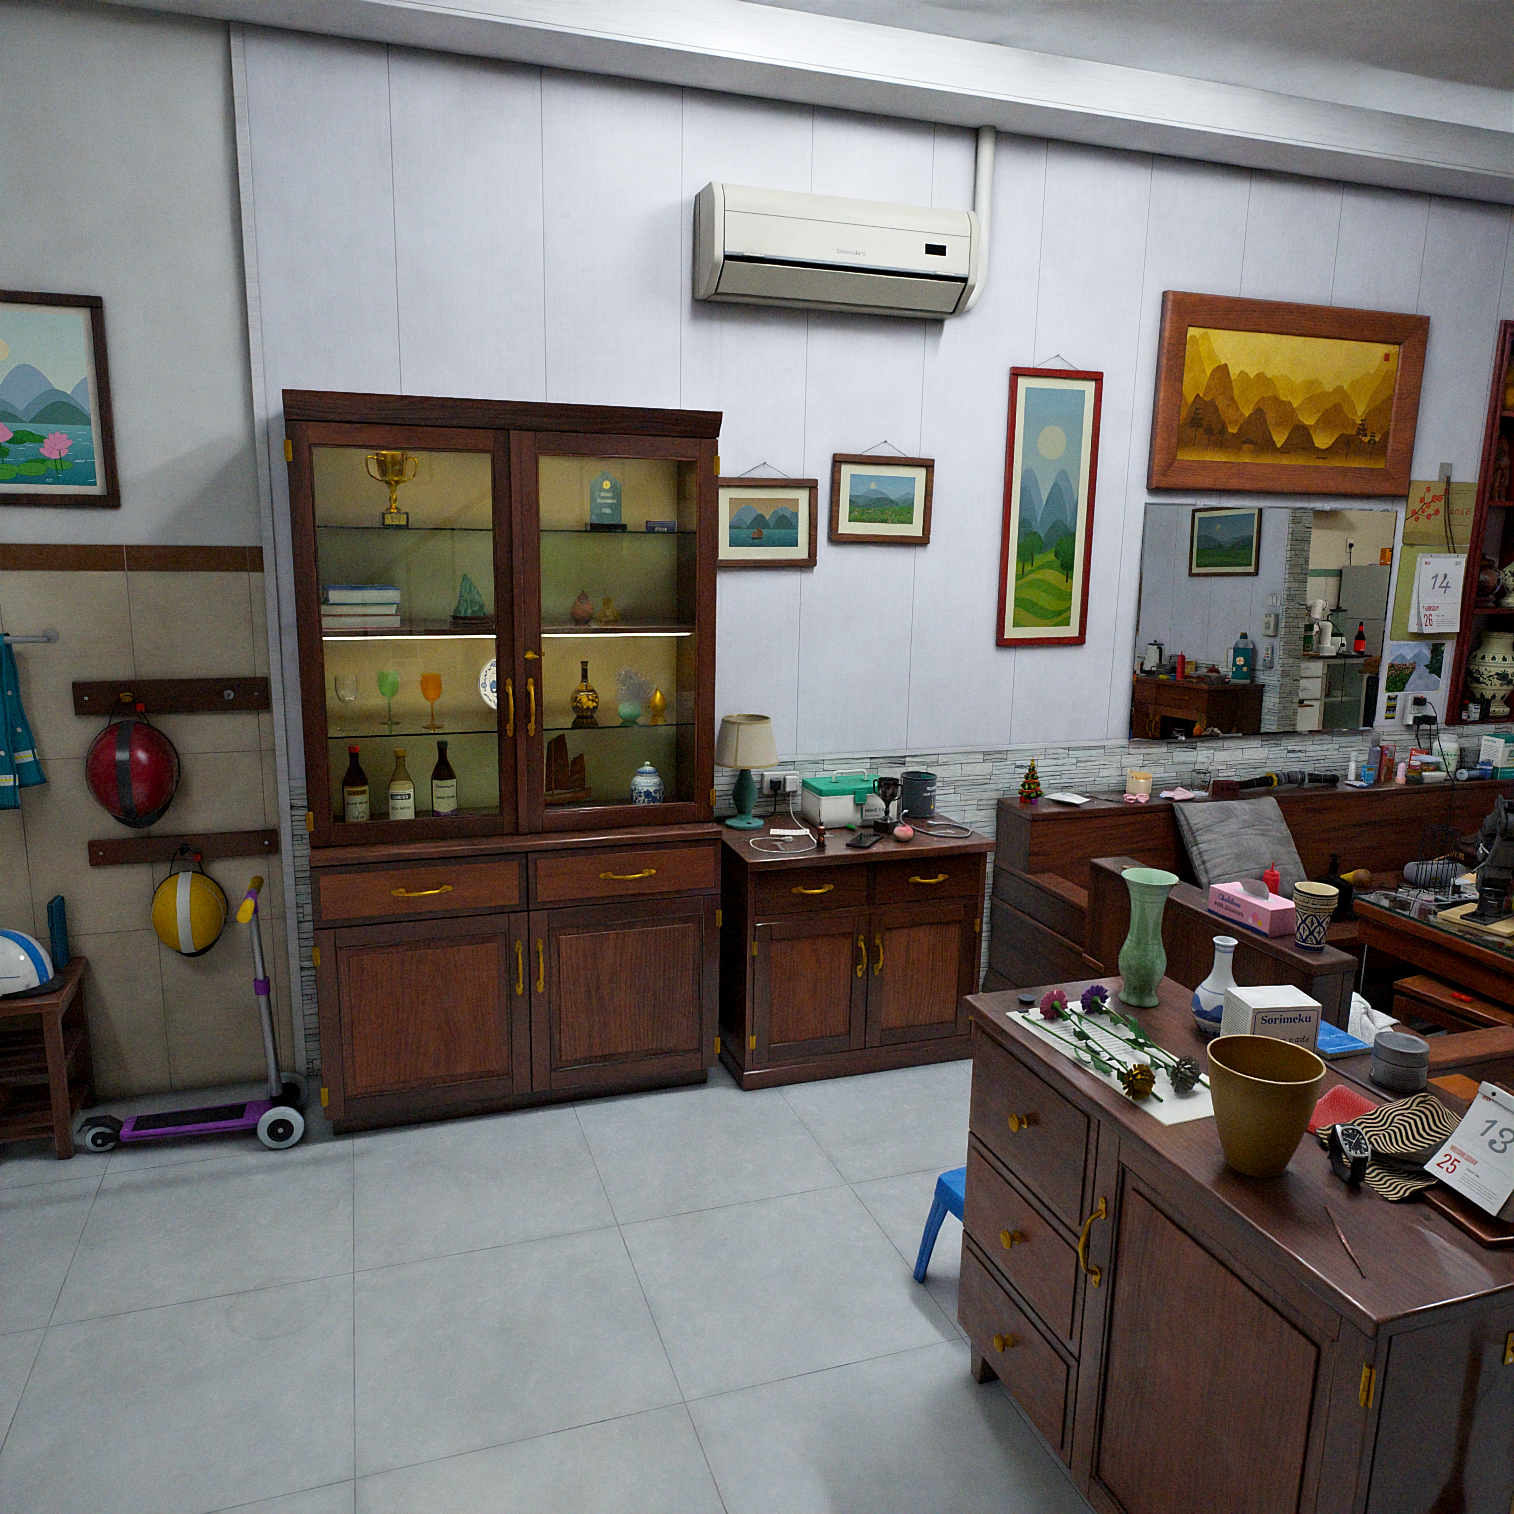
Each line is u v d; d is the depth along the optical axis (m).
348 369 3.164
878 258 3.385
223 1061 3.421
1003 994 2.180
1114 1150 1.780
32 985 2.975
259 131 2.990
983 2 3.256
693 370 3.466
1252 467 4.149
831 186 3.493
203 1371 2.288
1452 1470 1.414
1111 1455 1.829
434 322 3.211
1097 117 3.485
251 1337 2.385
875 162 3.522
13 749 3.033
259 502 3.168
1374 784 4.435
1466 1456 1.418
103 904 3.233
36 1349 2.339
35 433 2.963
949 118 3.518
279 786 3.308
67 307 2.933
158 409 3.048
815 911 3.419
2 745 2.983
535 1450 2.110
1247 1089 1.528
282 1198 2.871
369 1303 2.495
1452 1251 1.423
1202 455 4.089
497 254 3.229
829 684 3.806
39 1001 2.933
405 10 2.840
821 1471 2.075
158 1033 3.347
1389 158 3.819
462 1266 2.624
